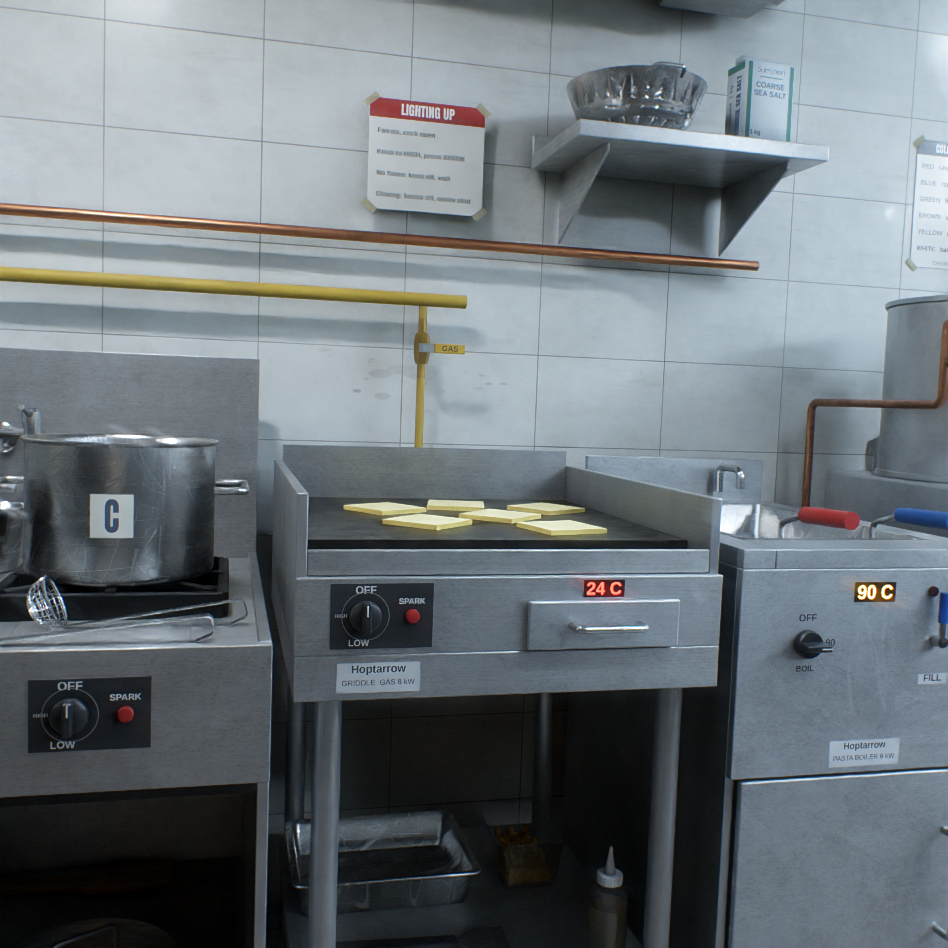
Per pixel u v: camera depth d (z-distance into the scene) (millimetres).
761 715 1438
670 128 1936
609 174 2117
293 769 1879
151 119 1934
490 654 1330
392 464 1929
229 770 1199
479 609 1321
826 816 1480
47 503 1364
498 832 1882
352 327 2062
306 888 1623
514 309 2142
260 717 1203
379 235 1999
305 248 2025
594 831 1953
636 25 2154
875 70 2302
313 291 1969
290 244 2017
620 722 1835
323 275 2038
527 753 2237
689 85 1881
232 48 1959
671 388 2246
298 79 1994
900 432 1996
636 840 1755
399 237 2009
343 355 2062
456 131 2038
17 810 1830
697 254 2234
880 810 1502
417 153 2022
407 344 2092
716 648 1411
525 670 1344
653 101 1868
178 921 1689
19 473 1782
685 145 1866
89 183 1916
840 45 2275
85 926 1629
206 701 1185
